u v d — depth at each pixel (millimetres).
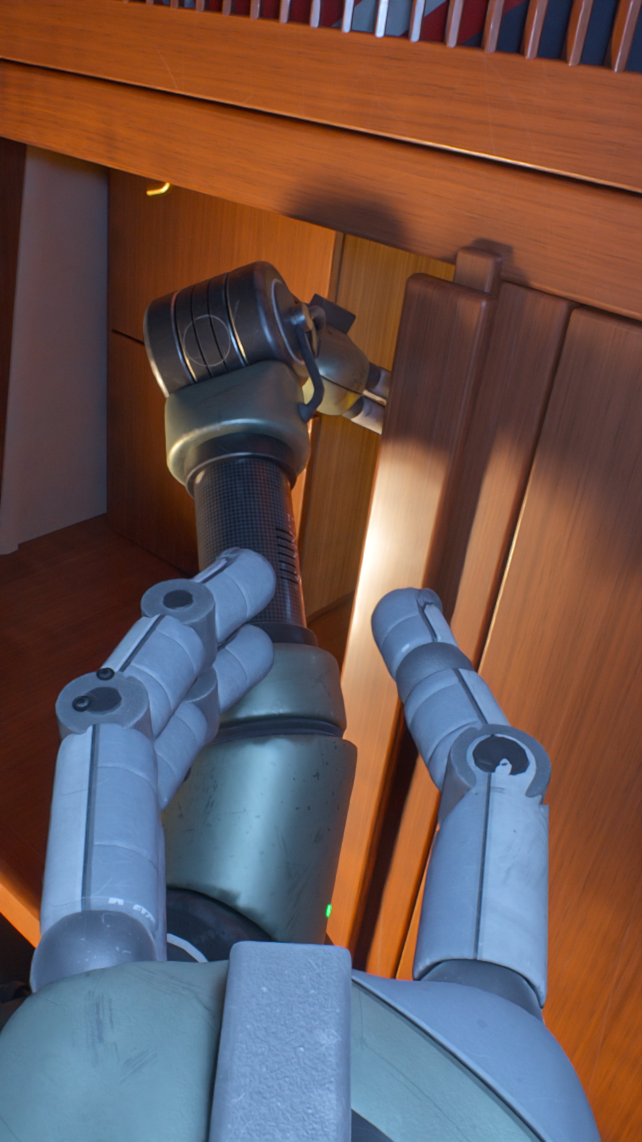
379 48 441
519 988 142
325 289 1028
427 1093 112
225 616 205
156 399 1281
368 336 1120
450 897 155
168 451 471
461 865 160
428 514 498
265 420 454
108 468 1438
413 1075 114
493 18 400
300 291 1052
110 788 156
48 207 1181
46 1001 125
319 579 1275
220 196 540
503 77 407
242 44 491
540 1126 114
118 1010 121
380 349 1152
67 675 1147
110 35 551
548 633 493
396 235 471
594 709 491
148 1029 118
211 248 1118
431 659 205
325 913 389
